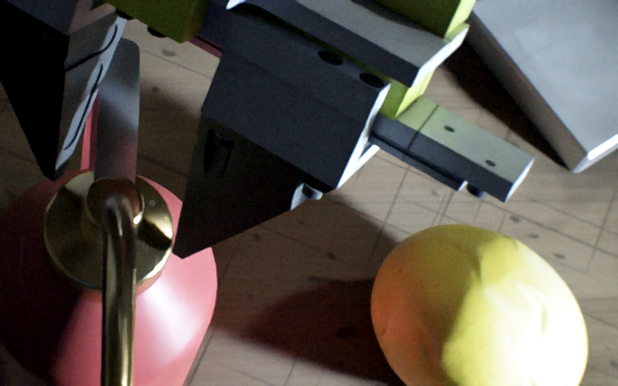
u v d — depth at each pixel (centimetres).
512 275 50.5
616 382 55.6
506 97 60.5
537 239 57.8
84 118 43.9
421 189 58.1
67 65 40.8
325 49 36.8
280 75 36.8
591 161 58.8
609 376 55.7
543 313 50.4
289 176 38.2
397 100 36.6
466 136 37.5
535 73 59.0
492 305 49.8
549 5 60.6
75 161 56.5
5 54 41.7
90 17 40.3
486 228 57.7
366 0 37.6
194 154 39.8
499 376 49.8
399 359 51.2
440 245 51.3
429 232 52.2
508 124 59.9
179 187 56.6
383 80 36.4
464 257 50.7
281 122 37.4
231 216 40.7
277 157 38.0
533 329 50.1
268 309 55.0
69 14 39.2
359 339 54.9
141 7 36.8
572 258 57.7
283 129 37.4
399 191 57.9
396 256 52.1
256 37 36.7
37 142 43.6
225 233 41.3
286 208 39.1
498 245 51.4
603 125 58.4
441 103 59.9
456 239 51.4
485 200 58.2
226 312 54.7
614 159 59.9
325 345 54.7
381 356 54.8
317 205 57.1
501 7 60.2
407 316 50.5
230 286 55.2
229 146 39.0
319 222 56.8
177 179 56.8
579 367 51.3
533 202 58.5
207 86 58.7
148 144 57.3
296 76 36.6
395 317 50.9
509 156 37.4
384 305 51.4
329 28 35.9
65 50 40.1
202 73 59.0
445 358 49.9
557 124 58.4
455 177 37.5
